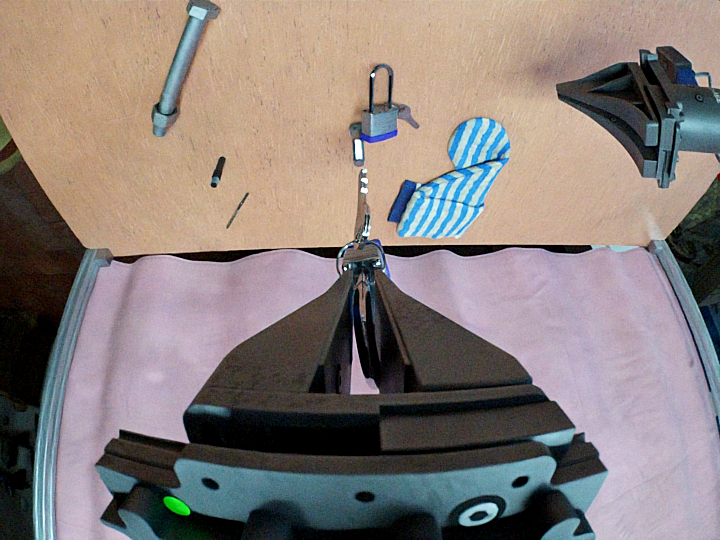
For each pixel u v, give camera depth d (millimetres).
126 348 467
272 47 302
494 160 442
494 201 525
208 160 417
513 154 444
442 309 566
